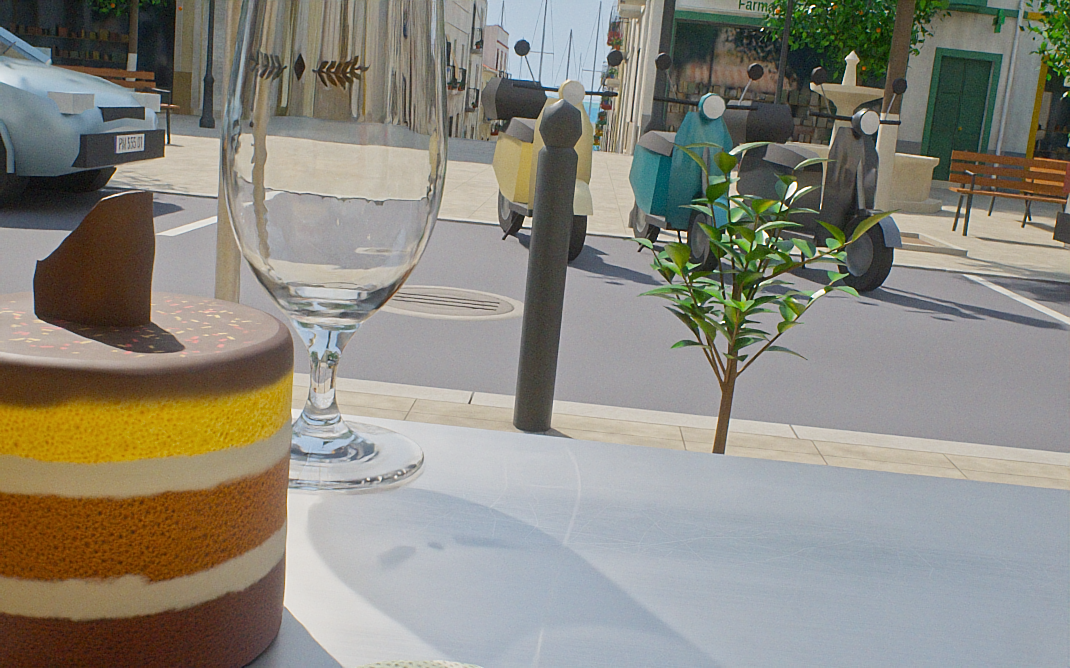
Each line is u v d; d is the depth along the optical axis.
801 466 0.457
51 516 0.227
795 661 0.290
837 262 1.629
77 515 0.228
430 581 0.318
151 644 0.240
